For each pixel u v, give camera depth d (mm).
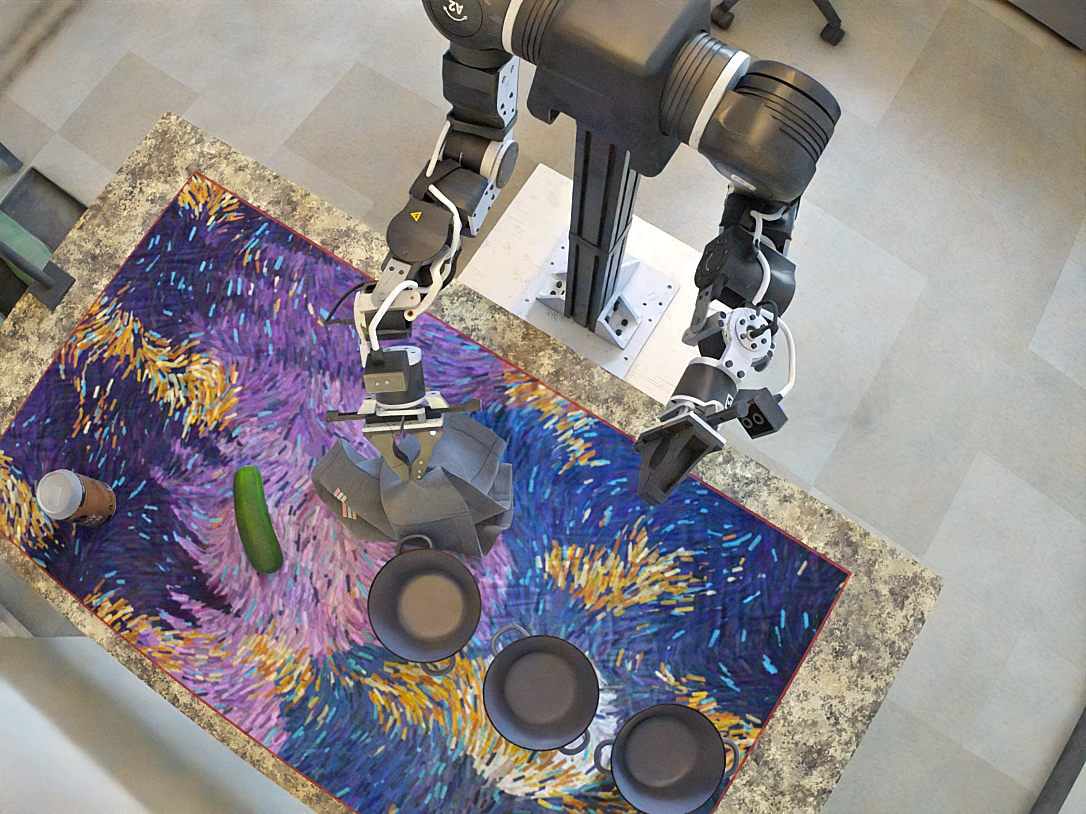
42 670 1206
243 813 1252
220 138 2038
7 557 1089
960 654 1734
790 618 1075
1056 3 2029
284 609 1077
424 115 2050
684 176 2009
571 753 976
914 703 1710
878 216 1988
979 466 1837
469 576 1020
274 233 1206
